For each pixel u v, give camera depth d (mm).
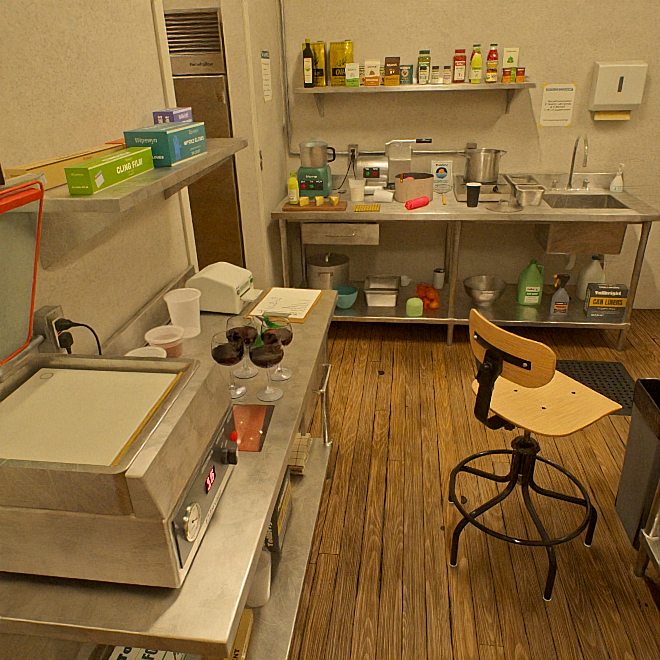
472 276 4253
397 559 2140
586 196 3695
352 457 2703
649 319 4017
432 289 3841
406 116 3822
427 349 3693
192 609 935
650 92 3571
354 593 2008
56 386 1140
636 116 3640
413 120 3827
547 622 1882
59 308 1361
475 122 3782
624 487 2236
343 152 3950
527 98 3678
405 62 3679
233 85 3067
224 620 915
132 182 1287
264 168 3458
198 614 926
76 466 871
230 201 3420
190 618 920
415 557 2147
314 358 1724
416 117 3817
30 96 1298
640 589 1987
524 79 3620
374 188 3790
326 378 1867
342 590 2021
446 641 1831
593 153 3771
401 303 3900
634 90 3479
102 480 863
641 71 3432
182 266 2225
